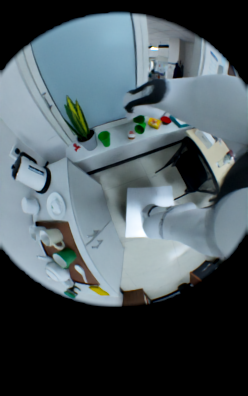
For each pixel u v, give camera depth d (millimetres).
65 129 554
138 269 466
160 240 703
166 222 186
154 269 414
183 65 1039
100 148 619
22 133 323
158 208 369
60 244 206
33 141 435
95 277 109
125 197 1064
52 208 287
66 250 173
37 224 241
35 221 238
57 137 532
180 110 105
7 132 196
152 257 568
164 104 125
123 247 715
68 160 459
